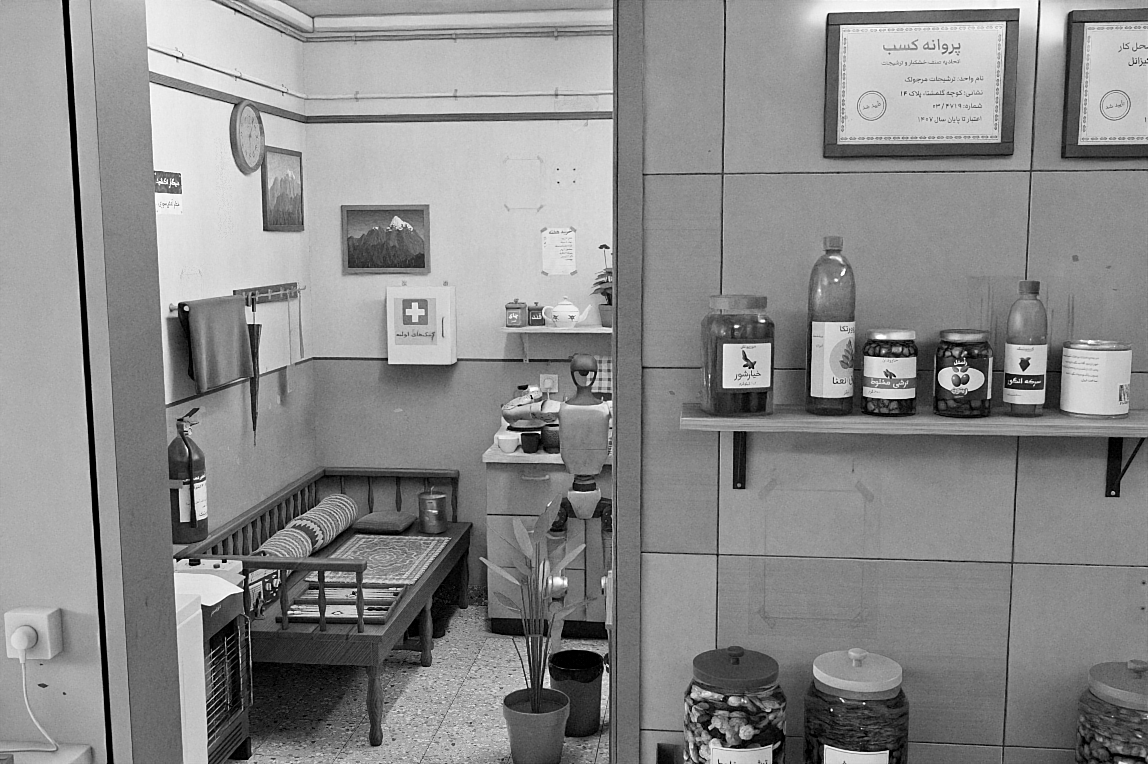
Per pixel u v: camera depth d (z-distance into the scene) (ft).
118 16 6.955
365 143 17.756
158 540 7.545
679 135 6.372
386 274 17.988
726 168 6.368
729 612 6.693
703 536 6.653
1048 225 6.215
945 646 6.576
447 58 17.446
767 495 6.579
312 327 18.235
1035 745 6.593
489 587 16.842
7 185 6.576
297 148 17.494
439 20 17.159
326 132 17.803
